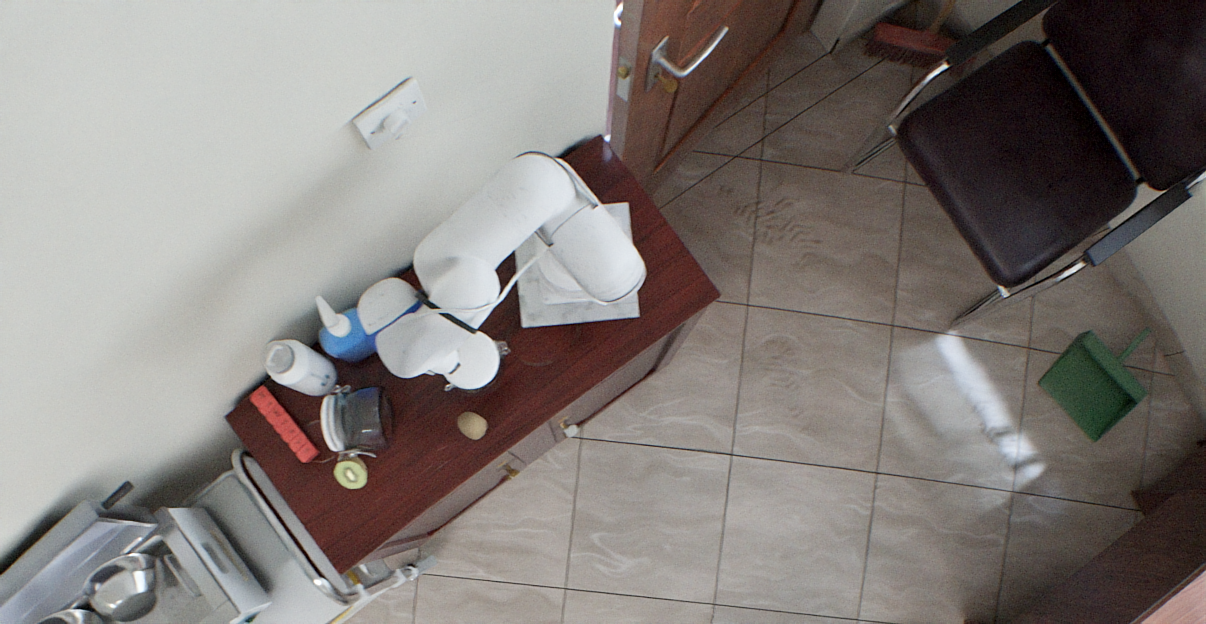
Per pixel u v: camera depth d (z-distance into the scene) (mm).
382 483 1621
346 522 1631
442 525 2398
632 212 1554
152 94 728
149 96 728
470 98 1145
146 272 1006
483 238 1043
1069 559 2546
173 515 1646
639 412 2518
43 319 935
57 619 1628
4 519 1342
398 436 1610
